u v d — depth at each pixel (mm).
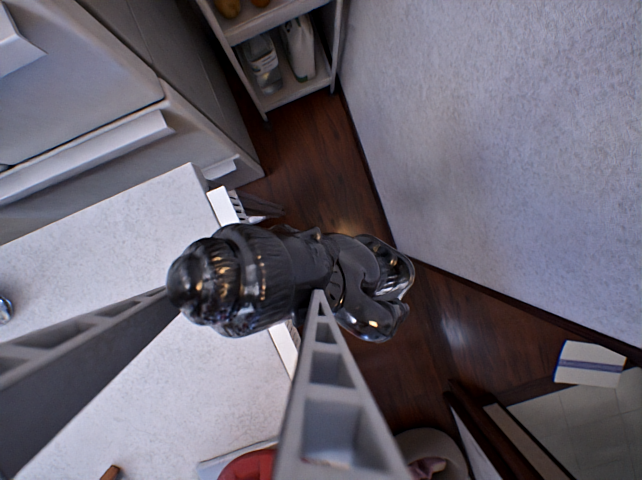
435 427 1241
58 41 243
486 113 334
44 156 402
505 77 288
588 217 256
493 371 1190
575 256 285
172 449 377
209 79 690
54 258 335
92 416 371
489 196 387
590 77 212
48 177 409
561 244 297
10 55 212
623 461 1249
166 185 317
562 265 306
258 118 1039
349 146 1049
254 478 347
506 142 320
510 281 413
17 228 747
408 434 1189
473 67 327
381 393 1219
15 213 543
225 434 371
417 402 1223
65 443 379
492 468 888
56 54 254
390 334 115
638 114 192
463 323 1157
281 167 1067
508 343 1167
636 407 1203
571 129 241
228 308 72
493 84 307
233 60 618
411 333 1169
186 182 316
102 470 385
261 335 346
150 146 486
